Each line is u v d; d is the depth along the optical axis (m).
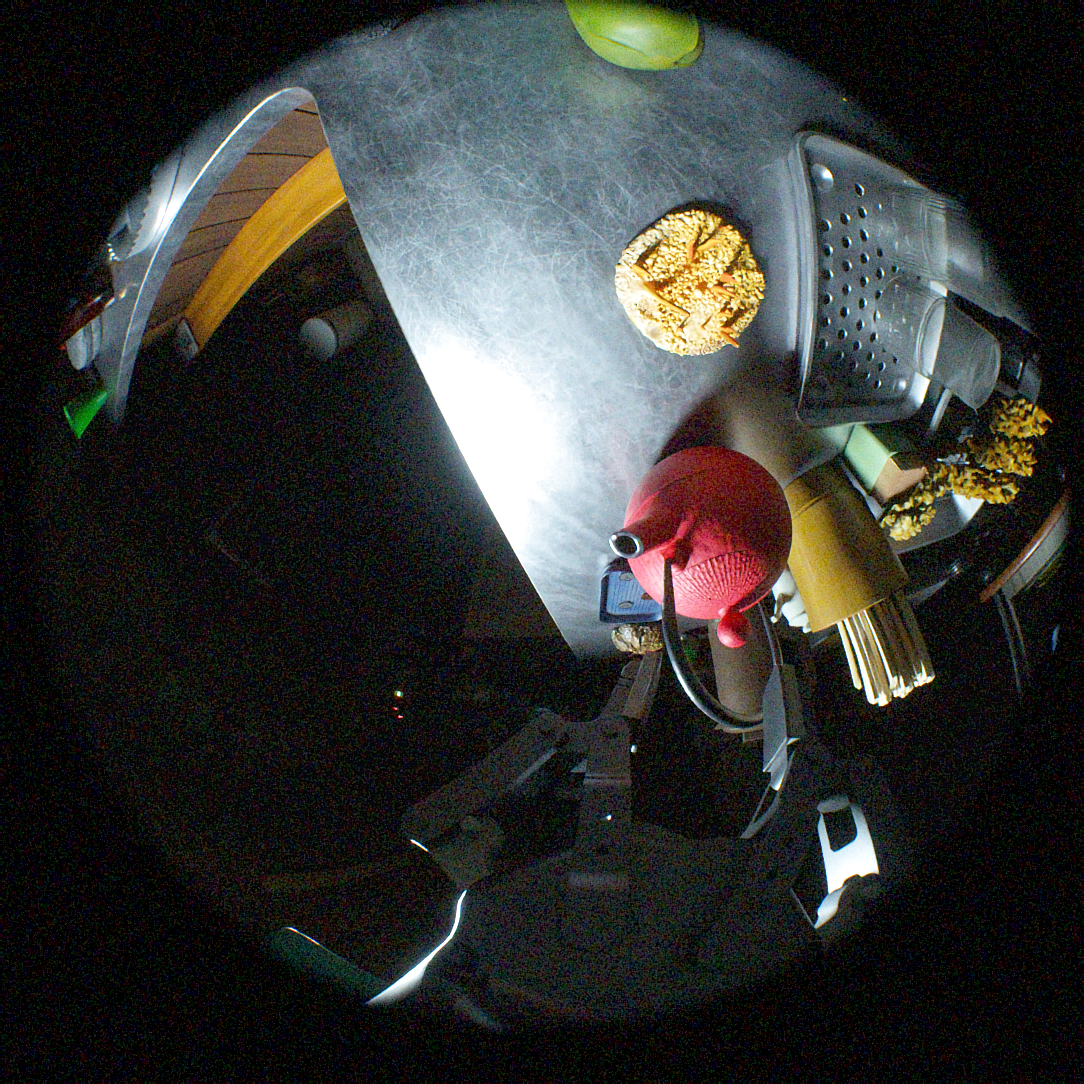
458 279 0.135
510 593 1.032
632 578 0.361
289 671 1.768
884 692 0.089
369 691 2.378
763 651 0.364
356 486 1.653
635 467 0.235
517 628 0.930
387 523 1.924
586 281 0.134
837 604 0.154
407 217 0.102
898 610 0.114
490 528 1.293
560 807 2.093
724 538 0.145
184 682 0.813
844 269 0.085
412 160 0.074
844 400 0.149
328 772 1.710
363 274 0.763
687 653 0.493
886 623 0.111
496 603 1.023
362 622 2.794
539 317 0.153
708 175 0.074
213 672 1.082
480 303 0.146
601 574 0.366
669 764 2.164
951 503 0.208
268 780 1.101
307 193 0.194
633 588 0.386
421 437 1.364
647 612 0.446
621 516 0.281
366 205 0.091
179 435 1.018
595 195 0.095
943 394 0.085
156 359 0.288
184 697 0.766
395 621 2.906
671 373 0.172
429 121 0.055
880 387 0.130
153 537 0.821
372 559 2.343
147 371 0.279
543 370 0.179
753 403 0.178
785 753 0.052
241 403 1.137
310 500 1.787
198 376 0.929
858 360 0.123
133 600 0.591
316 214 0.232
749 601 0.156
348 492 1.699
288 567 2.009
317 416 1.255
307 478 1.615
